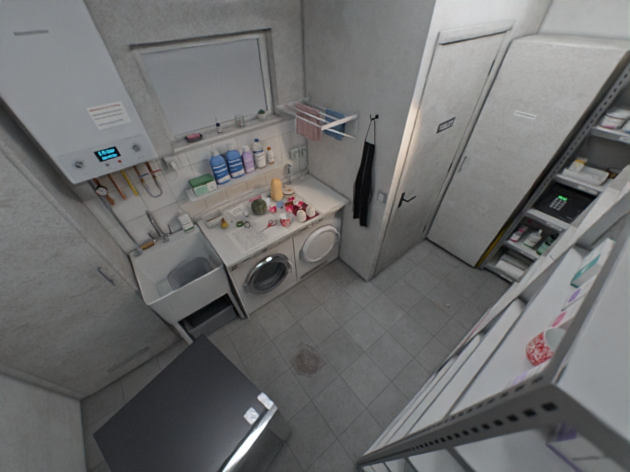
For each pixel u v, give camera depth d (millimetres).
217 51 1652
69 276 1378
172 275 1988
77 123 1133
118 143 1266
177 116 1722
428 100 1493
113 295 1609
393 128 1570
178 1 1314
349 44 1545
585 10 1651
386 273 2749
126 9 1216
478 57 1569
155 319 1946
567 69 1526
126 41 1279
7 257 1158
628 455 235
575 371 275
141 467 999
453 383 914
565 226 2001
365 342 2219
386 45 1365
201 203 2071
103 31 1210
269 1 1568
